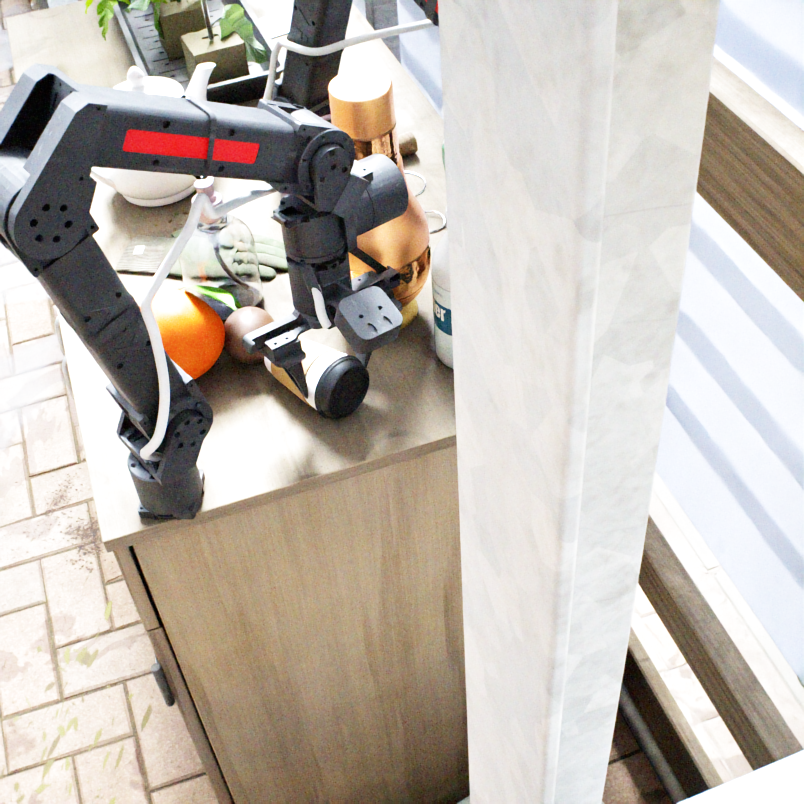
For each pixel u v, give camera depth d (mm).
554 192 104
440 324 1115
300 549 1131
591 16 86
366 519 1135
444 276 1064
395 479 1109
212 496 1047
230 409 1129
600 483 186
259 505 1056
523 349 126
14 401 2410
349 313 958
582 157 96
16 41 1769
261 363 1175
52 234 760
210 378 1163
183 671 1202
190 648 1179
